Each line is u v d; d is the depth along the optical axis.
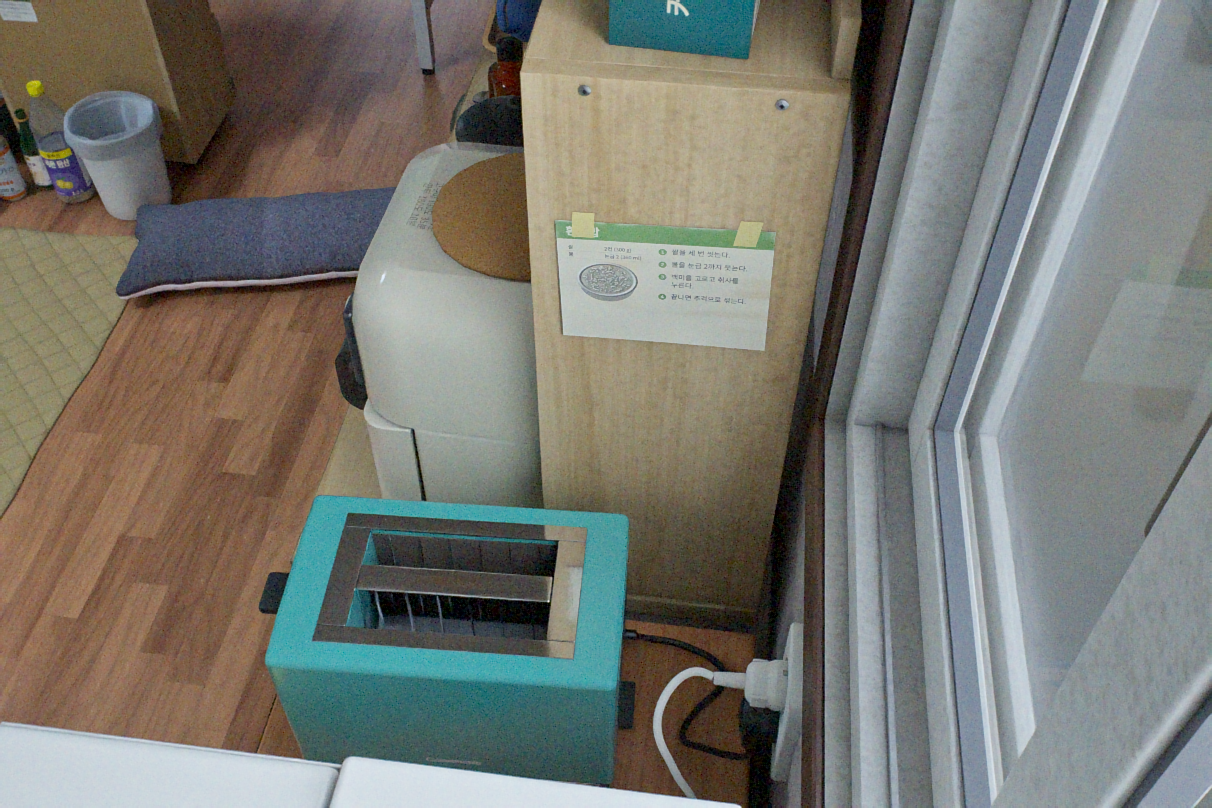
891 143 0.679
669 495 0.991
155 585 2.128
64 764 0.568
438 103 3.199
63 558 2.168
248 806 0.554
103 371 2.498
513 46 1.374
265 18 3.507
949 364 0.698
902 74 0.646
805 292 0.809
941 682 0.626
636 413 0.922
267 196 2.915
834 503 0.803
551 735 0.896
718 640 1.074
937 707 0.630
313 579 0.897
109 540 2.196
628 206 0.774
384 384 1.000
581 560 0.909
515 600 0.886
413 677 0.847
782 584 1.085
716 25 0.708
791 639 0.836
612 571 0.903
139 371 2.498
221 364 2.513
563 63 0.718
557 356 0.886
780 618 1.071
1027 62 0.570
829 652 0.723
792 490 1.076
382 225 1.012
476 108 1.271
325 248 2.632
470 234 0.971
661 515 1.013
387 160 3.019
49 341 2.556
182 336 2.572
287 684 0.869
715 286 0.813
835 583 0.758
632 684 1.023
